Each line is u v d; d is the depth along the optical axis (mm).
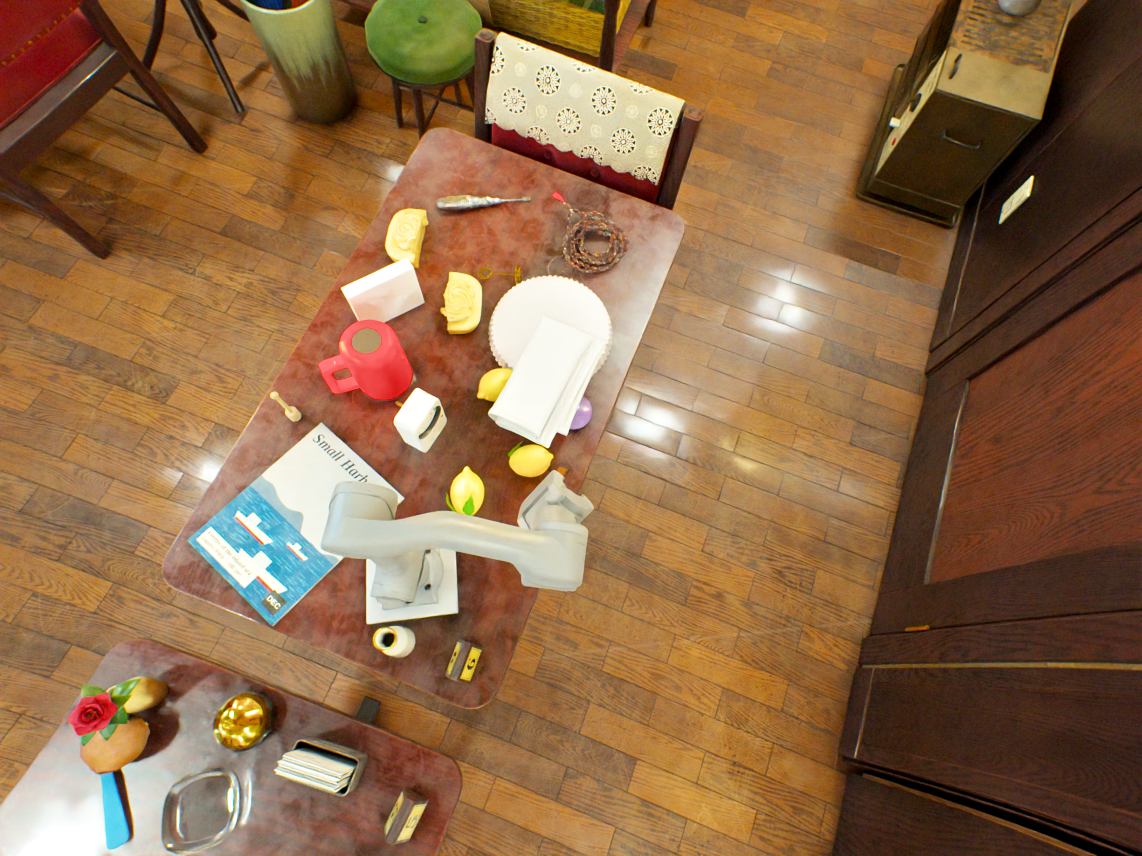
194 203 2160
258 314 2048
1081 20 2069
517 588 1203
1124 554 1093
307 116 2258
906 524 1860
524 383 1249
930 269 2241
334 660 1743
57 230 2099
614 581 1847
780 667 1801
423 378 1325
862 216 2295
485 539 755
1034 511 1363
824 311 2167
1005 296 1783
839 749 1736
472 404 1313
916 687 1508
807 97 2452
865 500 1967
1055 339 1525
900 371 2111
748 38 2528
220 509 1220
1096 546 1170
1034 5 1990
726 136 2375
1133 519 1118
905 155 2125
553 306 1368
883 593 1847
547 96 1434
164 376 1967
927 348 2143
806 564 1895
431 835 1074
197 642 1740
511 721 1720
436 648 1163
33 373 1948
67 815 1063
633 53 2473
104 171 2177
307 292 2083
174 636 1742
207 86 2310
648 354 2081
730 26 2542
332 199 2196
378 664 1150
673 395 2041
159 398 1944
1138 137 1518
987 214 2128
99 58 1891
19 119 1811
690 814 1677
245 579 1176
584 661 1776
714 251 2218
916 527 1797
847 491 1972
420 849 1068
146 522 1830
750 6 2580
